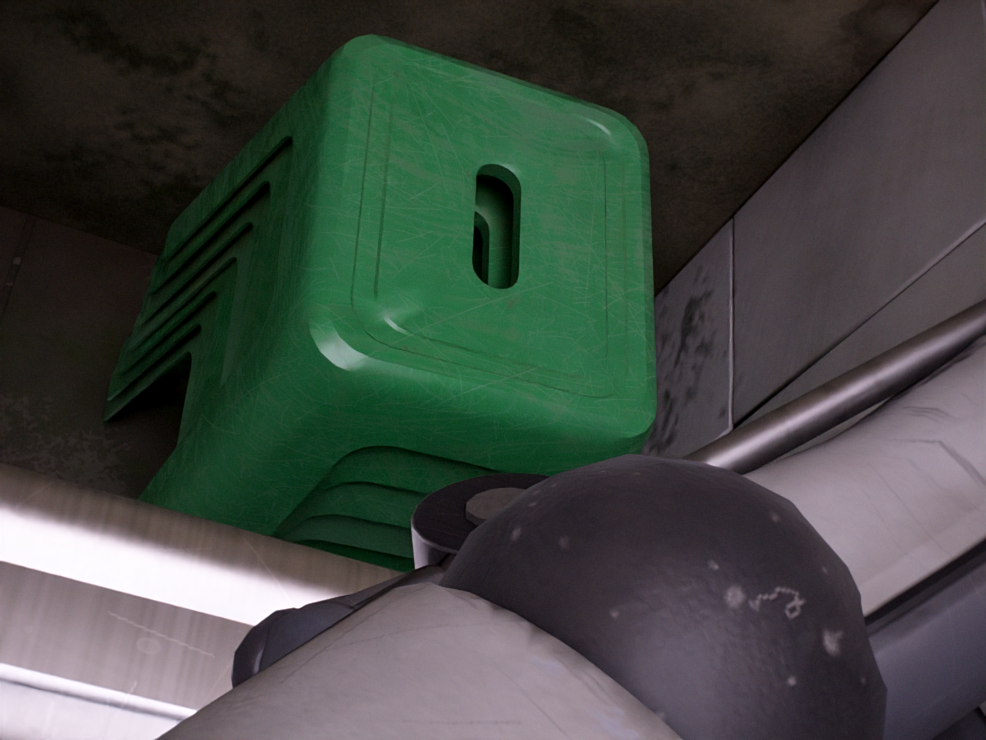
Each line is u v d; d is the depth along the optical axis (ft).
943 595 0.173
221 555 0.786
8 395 3.674
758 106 3.285
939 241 2.689
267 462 2.292
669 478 0.173
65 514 0.761
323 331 2.131
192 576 0.774
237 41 3.289
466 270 2.289
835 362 2.929
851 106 3.186
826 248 3.108
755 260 3.428
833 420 0.202
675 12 3.071
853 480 0.185
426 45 3.238
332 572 0.808
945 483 0.188
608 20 3.113
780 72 3.188
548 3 3.085
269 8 3.188
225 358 2.681
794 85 3.218
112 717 0.728
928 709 0.176
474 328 2.240
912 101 2.934
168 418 3.824
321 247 2.207
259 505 2.379
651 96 3.301
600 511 0.168
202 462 2.381
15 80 3.480
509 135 2.470
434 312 2.223
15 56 3.405
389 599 0.168
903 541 0.180
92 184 3.802
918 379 0.209
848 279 2.977
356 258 2.217
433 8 3.138
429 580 0.269
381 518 2.492
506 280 2.494
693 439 3.464
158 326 3.249
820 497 0.182
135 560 0.765
